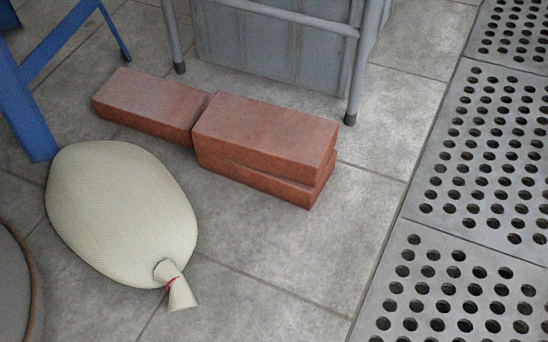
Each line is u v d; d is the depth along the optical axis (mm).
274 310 754
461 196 853
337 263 794
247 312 755
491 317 728
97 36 1177
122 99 967
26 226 873
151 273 748
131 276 747
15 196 913
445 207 876
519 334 711
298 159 783
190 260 814
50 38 885
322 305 756
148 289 788
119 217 767
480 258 784
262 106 856
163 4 943
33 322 700
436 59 1058
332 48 921
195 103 948
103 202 781
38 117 896
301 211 855
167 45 1142
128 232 759
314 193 825
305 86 1026
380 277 775
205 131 830
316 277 782
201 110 936
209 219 857
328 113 986
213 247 825
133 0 1258
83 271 814
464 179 873
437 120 958
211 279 791
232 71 1076
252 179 865
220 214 862
